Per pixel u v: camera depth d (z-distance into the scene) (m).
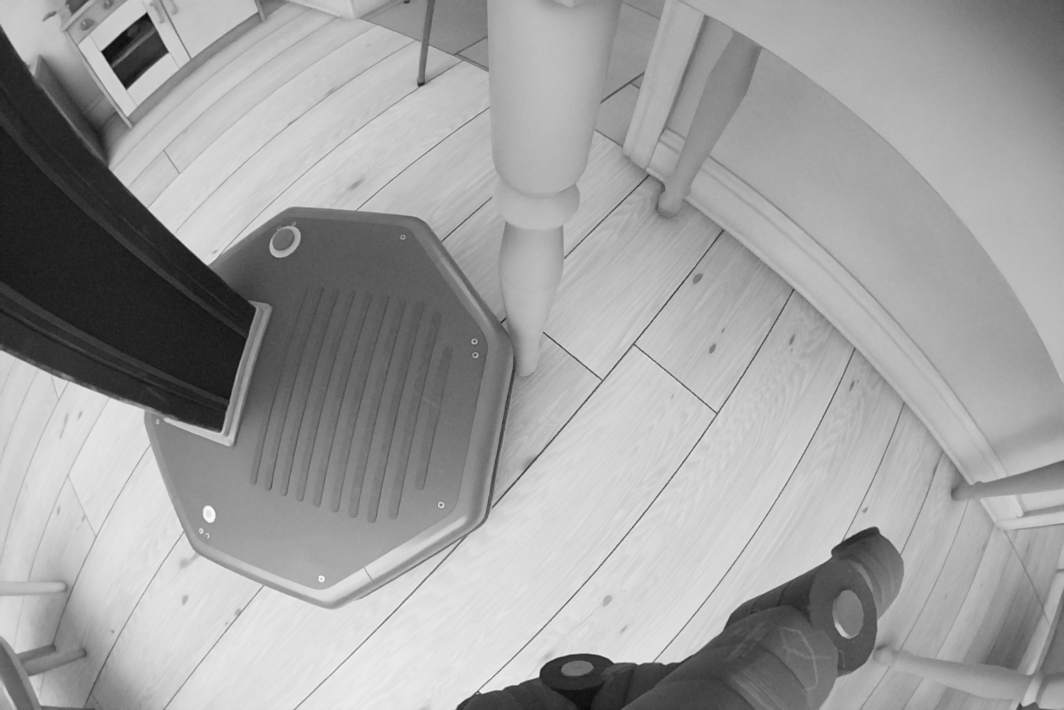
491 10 0.159
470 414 0.481
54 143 0.139
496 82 0.199
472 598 0.644
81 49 0.526
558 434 0.729
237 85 0.966
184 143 0.898
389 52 0.995
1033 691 0.156
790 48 0.096
